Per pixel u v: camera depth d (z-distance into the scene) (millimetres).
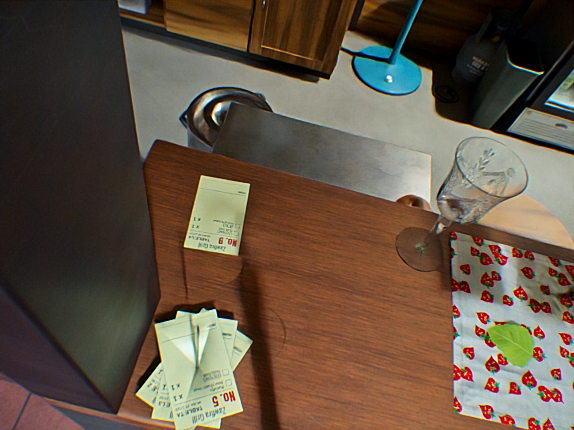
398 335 609
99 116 256
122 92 280
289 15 2002
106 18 232
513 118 2248
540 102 2096
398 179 1045
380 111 2254
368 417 546
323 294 623
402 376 580
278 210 684
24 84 178
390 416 551
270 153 1022
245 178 705
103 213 302
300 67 2285
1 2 152
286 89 2224
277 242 654
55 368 340
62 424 1310
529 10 2287
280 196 698
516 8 2293
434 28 2473
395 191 1024
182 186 678
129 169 331
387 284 648
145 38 2254
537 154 2285
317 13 1968
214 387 519
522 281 688
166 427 507
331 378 564
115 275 363
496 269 692
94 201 281
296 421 530
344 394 556
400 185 1036
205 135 1424
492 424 566
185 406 503
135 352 510
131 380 524
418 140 2190
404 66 2418
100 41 233
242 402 531
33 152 198
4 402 1314
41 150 204
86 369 349
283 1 1953
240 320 584
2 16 154
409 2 2382
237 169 712
